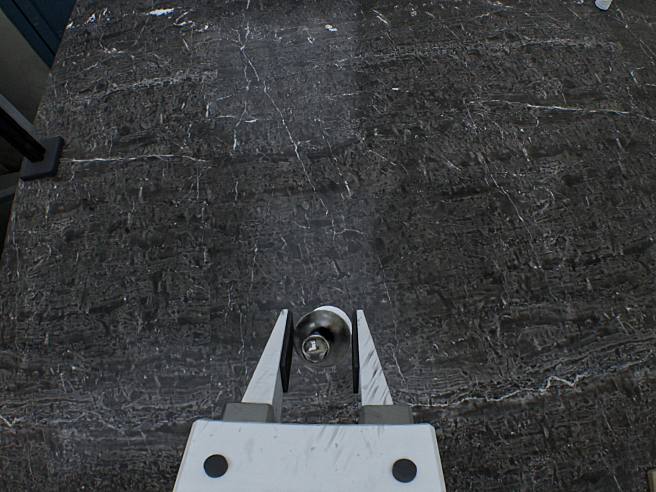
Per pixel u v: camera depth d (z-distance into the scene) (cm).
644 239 42.6
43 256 46.8
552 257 42.7
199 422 10.7
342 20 58.2
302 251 44.9
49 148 51.7
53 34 100.2
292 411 38.7
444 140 49.1
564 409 36.8
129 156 51.4
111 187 49.8
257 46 57.2
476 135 49.1
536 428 36.4
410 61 54.2
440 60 54.1
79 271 45.7
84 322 43.3
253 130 51.4
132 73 57.3
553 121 49.3
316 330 17.6
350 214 46.2
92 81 57.5
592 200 44.9
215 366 40.8
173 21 61.1
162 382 40.5
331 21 58.2
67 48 61.4
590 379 37.6
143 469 37.2
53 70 59.6
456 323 40.9
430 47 55.1
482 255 43.4
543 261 42.6
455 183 46.8
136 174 50.2
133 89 56.0
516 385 38.1
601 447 35.0
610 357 38.2
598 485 33.6
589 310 40.2
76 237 47.5
